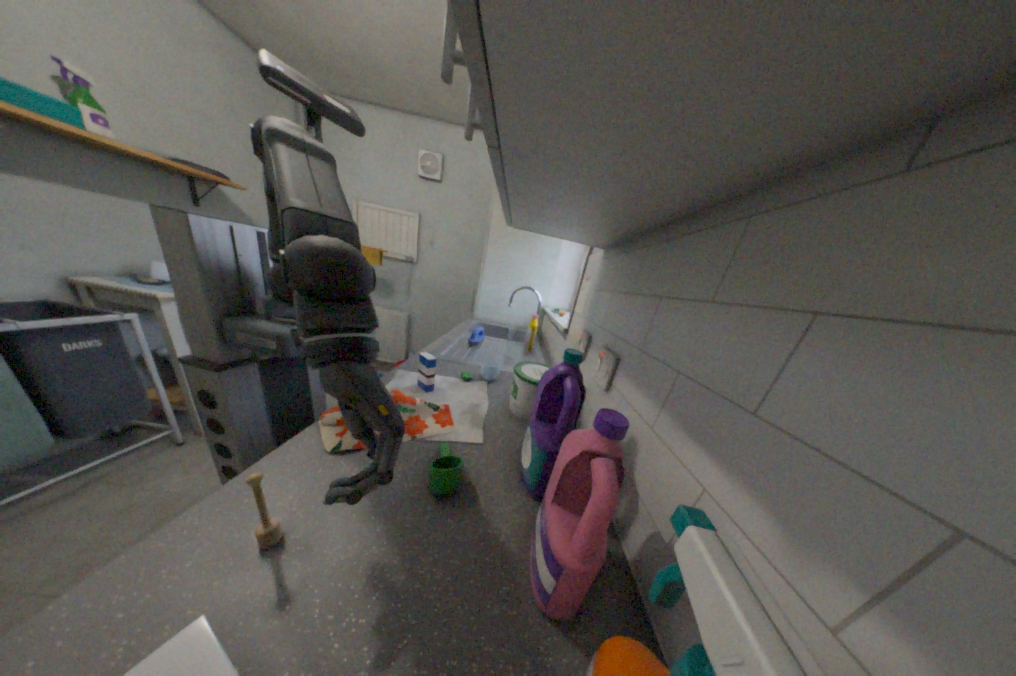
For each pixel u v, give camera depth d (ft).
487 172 5.998
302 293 0.636
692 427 0.827
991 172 0.350
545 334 4.887
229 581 0.690
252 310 1.820
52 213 2.872
